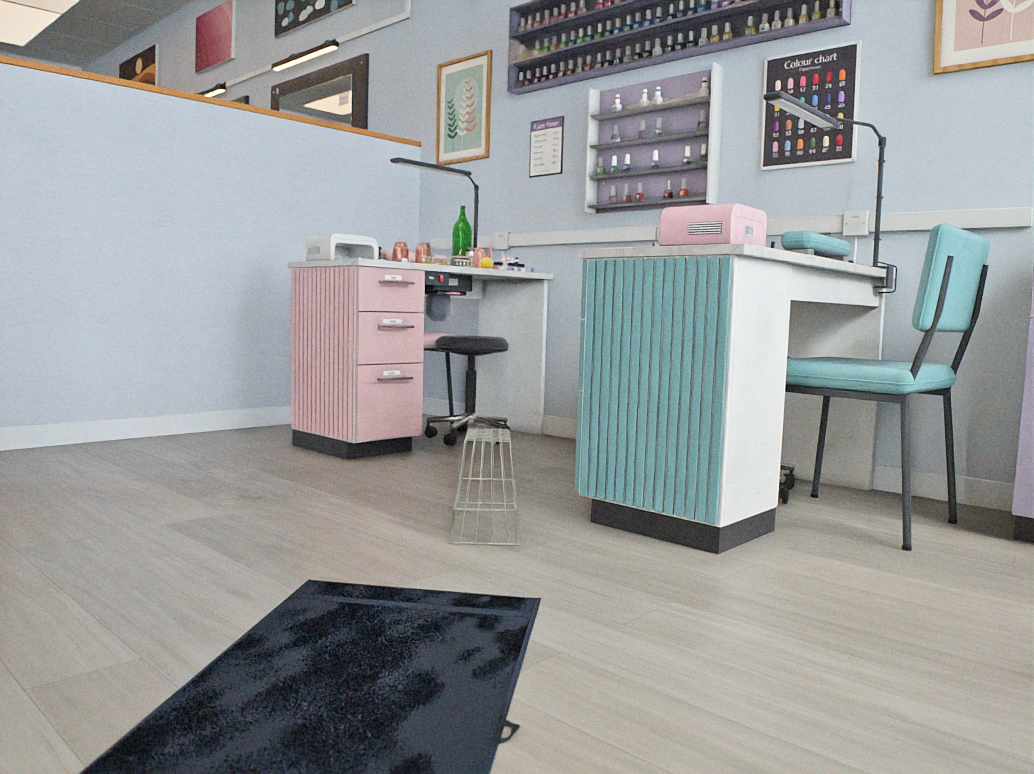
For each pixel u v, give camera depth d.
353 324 2.956
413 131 4.382
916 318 1.980
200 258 3.503
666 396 2.026
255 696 1.163
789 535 2.142
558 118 3.656
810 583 1.753
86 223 3.140
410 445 3.256
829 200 2.821
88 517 2.104
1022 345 2.422
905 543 2.019
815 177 2.852
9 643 1.308
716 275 1.909
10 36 6.964
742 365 1.954
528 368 3.805
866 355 2.709
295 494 2.451
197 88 6.175
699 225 1.977
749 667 1.321
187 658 1.289
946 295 2.005
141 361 3.354
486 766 1.006
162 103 3.313
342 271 2.978
